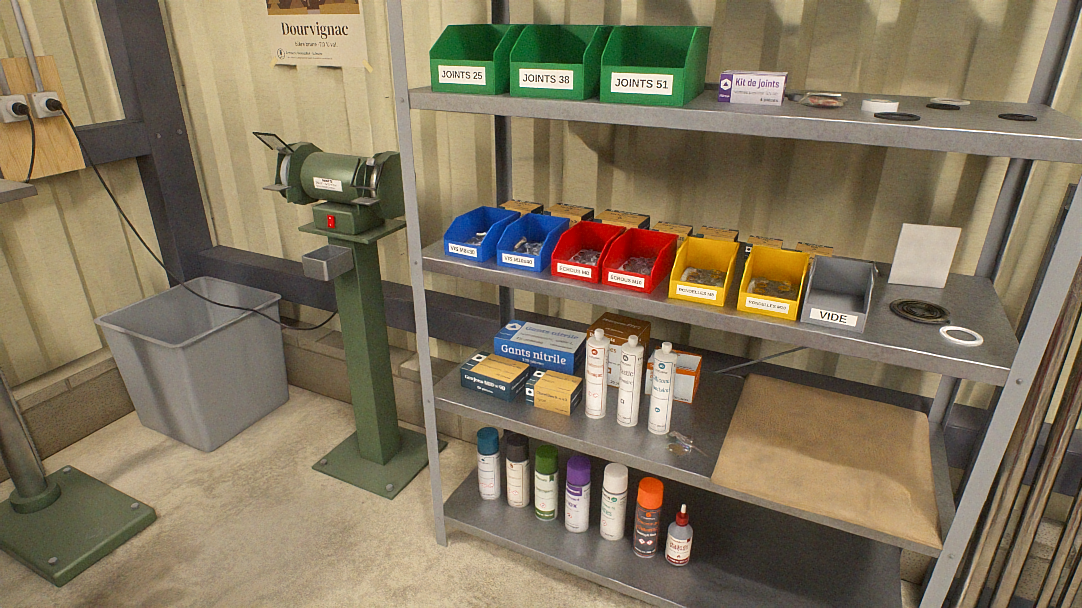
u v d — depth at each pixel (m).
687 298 1.203
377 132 2.053
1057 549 1.283
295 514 1.916
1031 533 1.293
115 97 2.237
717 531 1.699
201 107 2.355
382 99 2.019
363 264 1.821
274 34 2.065
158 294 2.323
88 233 2.263
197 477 2.065
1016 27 1.239
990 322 1.122
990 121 0.952
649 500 1.537
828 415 1.496
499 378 1.552
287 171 1.753
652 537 1.587
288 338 2.474
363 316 1.867
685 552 1.570
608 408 1.537
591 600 1.637
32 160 1.821
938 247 1.230
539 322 1.963
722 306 1.182
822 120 0.957
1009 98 1.278
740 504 1.793
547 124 1.796
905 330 1.093
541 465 1.659
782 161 1.552
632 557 1.617
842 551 1.632
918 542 1.138
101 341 2.363
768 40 1.447
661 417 1.421
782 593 1.513
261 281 2.415
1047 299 0.911
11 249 2.062
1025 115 0.990
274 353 2.350
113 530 1.780
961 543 1.113
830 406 1.522
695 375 1.526
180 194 2.416
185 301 2.425
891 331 1.089
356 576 1.705
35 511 1.841
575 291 1.275
